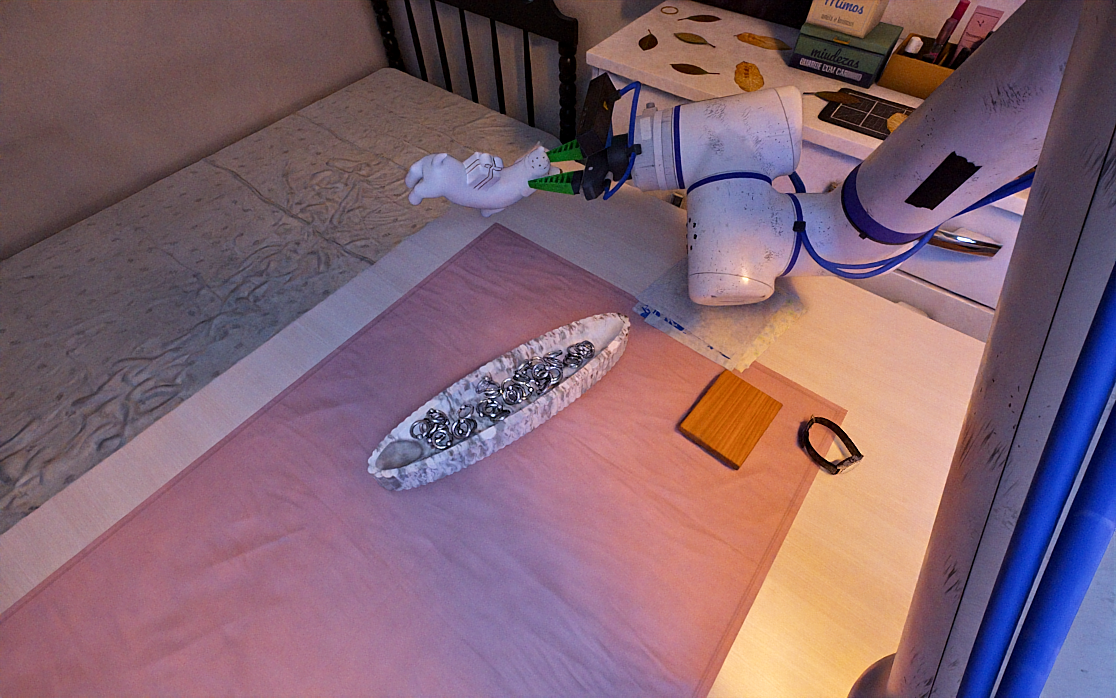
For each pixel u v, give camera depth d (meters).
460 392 0.620
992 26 0.844
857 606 0.531
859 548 0.565
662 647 0.509
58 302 1.325
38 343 1.246
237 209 1.542
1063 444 0.096
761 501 0.596
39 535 0.581
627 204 0.920
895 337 0.737
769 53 1.008
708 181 0.572
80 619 0.529
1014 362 0.151
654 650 0.508
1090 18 0.134
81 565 0.560
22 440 1.090
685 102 0.974
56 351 1.231
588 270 0.823
